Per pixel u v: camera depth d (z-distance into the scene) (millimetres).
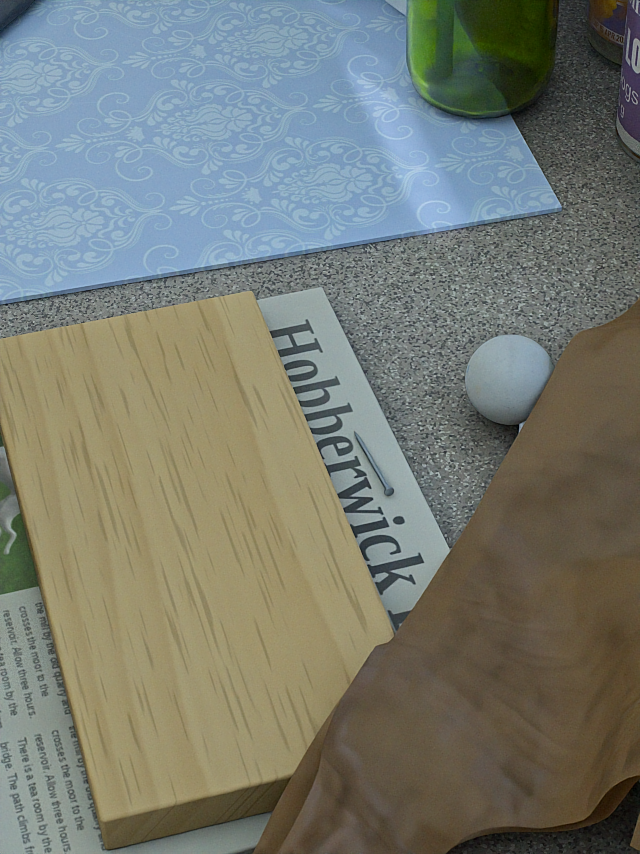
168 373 858
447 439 869
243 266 958
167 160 1017
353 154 1017
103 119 1044
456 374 899
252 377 855
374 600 762
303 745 713
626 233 971
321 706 725
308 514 796
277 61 1080
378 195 992
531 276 948
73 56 1088
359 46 1089
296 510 797
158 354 867
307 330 905
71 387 853
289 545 784
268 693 730
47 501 804
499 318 927
